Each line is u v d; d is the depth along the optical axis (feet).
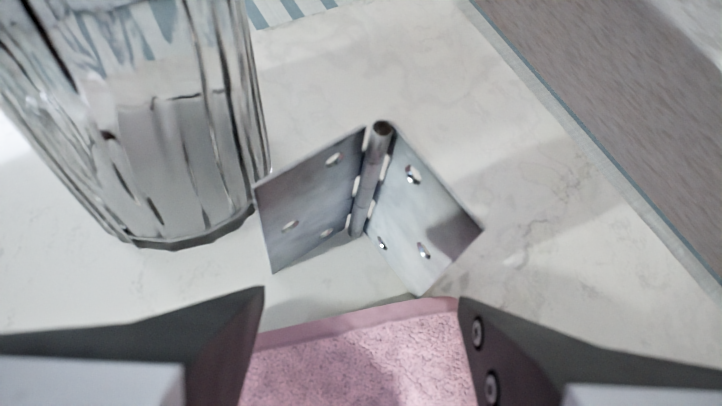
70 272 0.599
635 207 0.762
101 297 0.590
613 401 0.204
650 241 0.731
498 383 0.301
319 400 0.560
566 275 0.686
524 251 0.695
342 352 0.588
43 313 0.573
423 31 0.879
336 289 0.633
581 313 0.662
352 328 0.599
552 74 1.622
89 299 0.587
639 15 1.274
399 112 0.784
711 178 1.287
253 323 0.365
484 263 0.678
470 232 0.421
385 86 0.806
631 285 0.692
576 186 0.761
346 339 0.593
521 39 1.679
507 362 0.287
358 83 0.801
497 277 0.671
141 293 0.598
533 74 0.873
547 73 1.639
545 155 0.782
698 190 1.334
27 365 0.198
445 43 0.872
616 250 0.716
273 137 0.730
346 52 0.830
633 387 0.228
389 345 0.585
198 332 0.259
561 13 1.488
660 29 1.241
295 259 0.638
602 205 0.751
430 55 0.853
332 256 0.653
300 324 0.597
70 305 0.581
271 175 0.400
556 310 0.660
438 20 0.897
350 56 0.827
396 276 0.652
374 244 0.663
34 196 0.638
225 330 0.277
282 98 0.766
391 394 0.558
